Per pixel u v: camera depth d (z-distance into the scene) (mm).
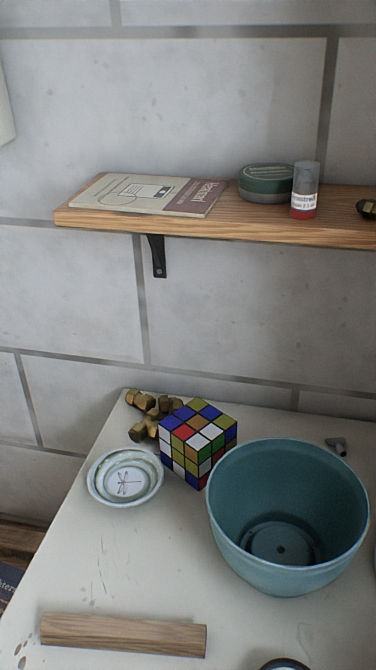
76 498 670
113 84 602
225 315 738
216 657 510
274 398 799
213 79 575
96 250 729
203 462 652
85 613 549
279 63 552
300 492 618
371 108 555
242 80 569
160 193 578
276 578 485
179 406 772
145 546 611
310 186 505
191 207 541
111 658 512
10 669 506
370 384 745
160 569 587
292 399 792
